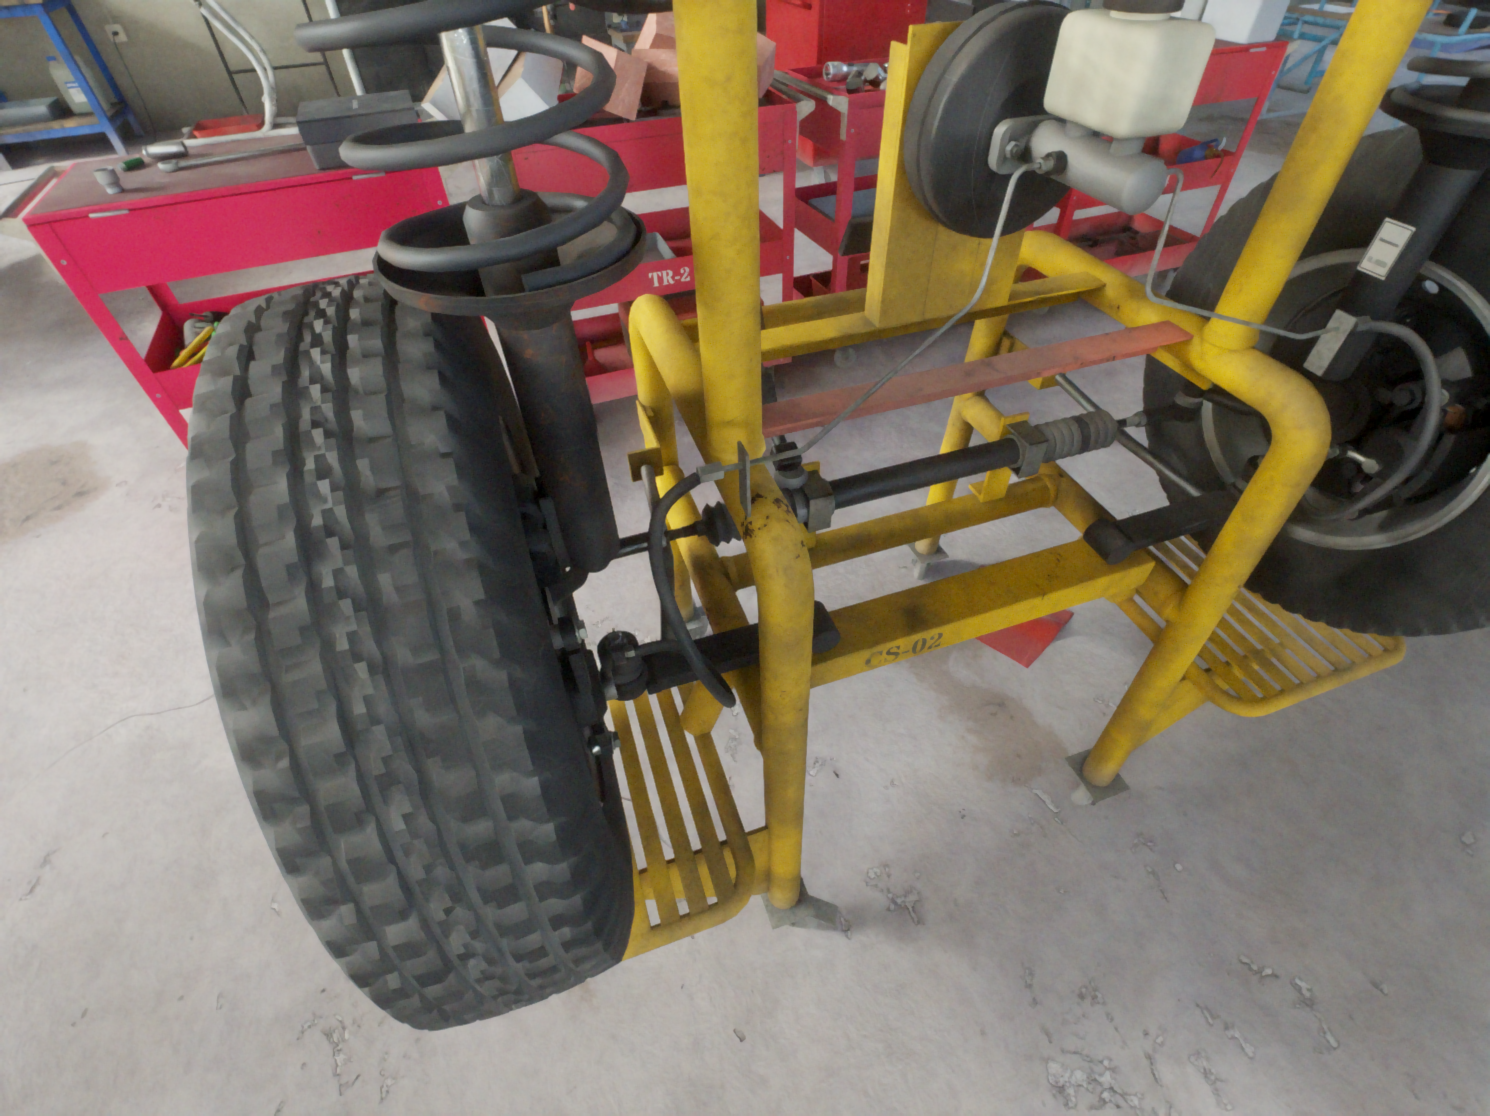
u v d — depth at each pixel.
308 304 0.417
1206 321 0.761
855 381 2.214
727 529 0.801
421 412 0.365
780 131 1.661
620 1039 0.983
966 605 0.836
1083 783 1.130
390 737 0.330
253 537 0.336
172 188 1.272
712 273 0.482
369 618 0.331
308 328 0.398
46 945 1.081
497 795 0.357
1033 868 1.139
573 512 0.536
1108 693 1.374
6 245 3.233
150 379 1.419
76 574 1.667
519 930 0.384
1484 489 0.711
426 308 0.370
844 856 1.159
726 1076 0.950
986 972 1.033
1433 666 1.402
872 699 1.375
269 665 0.326
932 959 1.047
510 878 0.367
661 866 0.792
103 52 4.314
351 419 0.364
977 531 1.711
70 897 1.133
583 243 0.449
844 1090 0.937
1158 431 1.073
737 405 0.557
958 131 0.583
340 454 0.350
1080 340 0.750
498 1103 0.934
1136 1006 0.998
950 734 1.317
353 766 0.332
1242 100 4.670
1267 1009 0.991
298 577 0.330
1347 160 0.597
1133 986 1.016
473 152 0.317
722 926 1.086
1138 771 1.255
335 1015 1.009
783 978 1.034
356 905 0.351
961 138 0.586
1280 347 0.914
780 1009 1.005
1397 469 0.686
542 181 1.551
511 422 0.685
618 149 1.563
